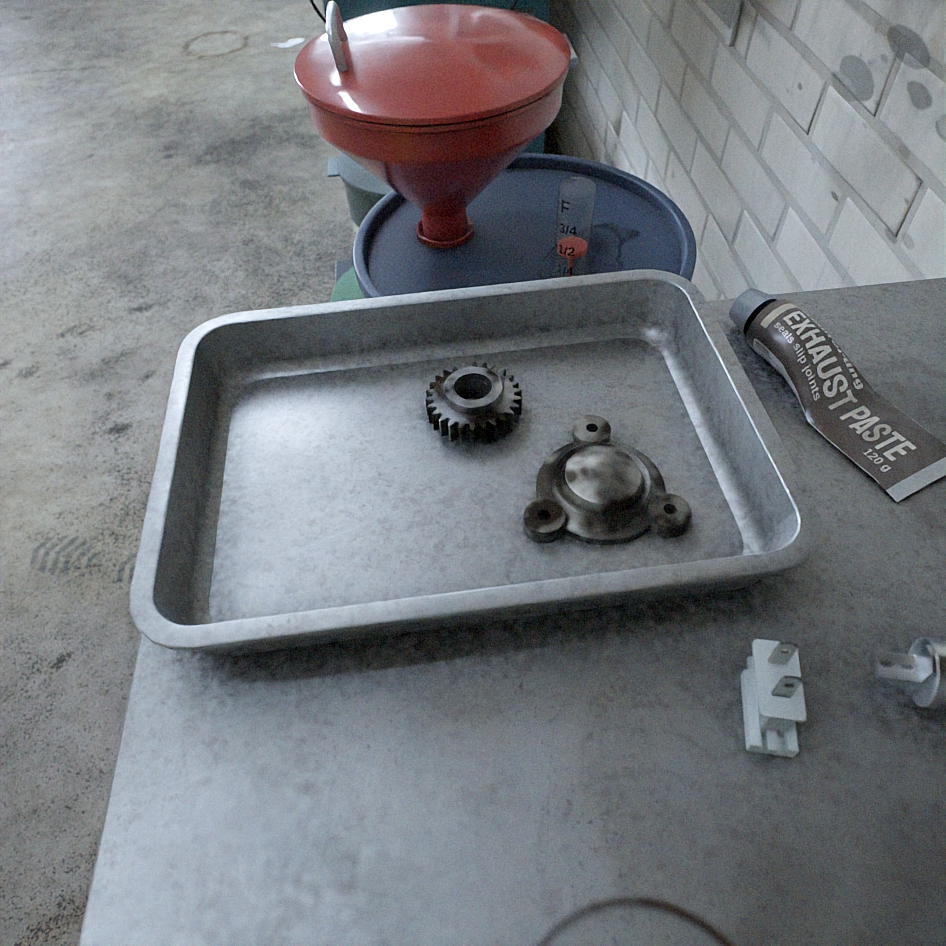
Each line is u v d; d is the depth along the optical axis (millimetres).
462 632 342
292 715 320
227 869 282
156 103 2740
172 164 2437
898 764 298
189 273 2037
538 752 306
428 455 408
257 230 2164
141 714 322
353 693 325
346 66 666
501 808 292
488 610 307
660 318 458
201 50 3049
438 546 369
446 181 699
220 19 3267
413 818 291
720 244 1164
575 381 441
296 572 362
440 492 391
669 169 1359
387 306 438
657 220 850
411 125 625
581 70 1940
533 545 367
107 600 1375
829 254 863
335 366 456
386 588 354
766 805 289
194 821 293
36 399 1733
